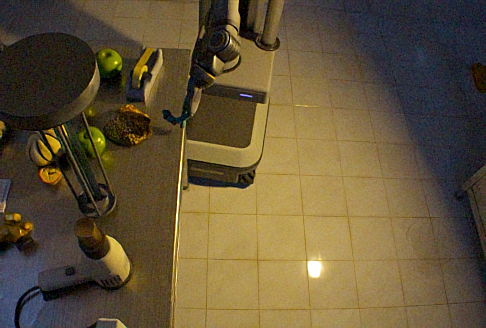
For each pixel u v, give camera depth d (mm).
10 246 845
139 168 978
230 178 1799
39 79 537
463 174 2039
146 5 2468
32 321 771
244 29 1538
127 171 970
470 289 1717
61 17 2357
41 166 953
